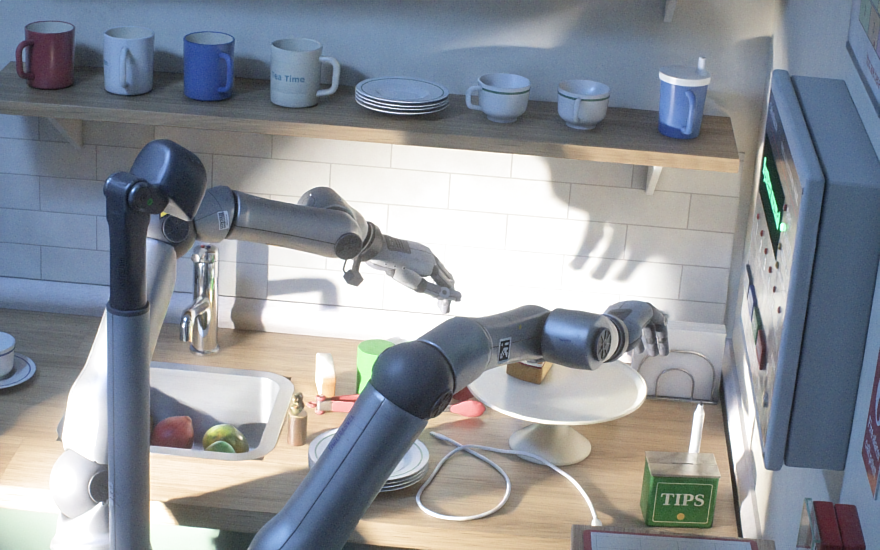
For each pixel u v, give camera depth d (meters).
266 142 3.186
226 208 2.679
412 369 2.197
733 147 2.964
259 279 3.283
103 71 3.138
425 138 2.938
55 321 3.303
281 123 2.946
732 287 3.231
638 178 3.161
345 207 2.835
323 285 3.278
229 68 2.967
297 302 3.296
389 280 3.265
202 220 2.658
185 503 2.745
